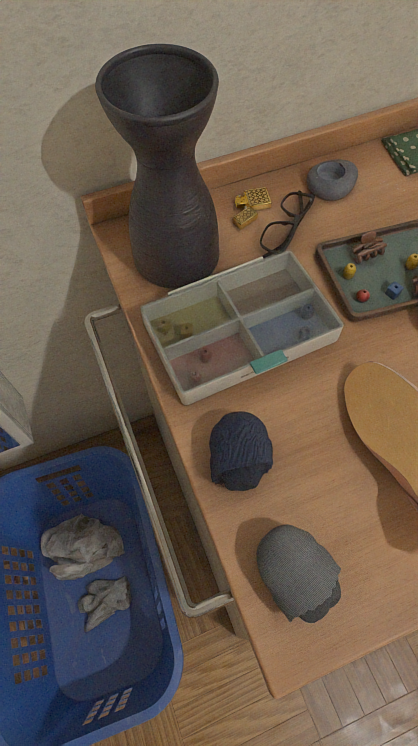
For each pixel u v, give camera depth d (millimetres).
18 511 1261
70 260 823
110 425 1422
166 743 1152
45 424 1267
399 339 636
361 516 530
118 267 698
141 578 1313
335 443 569
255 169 771
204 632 1257
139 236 617
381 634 478
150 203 575
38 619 1228
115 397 702
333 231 726
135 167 720
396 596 493
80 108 619
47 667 1192
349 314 641
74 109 617
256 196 745
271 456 527
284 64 678
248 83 680
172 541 1360
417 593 494
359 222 734
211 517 531
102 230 732
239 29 615
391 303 656
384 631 479
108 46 573
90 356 1085
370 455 562
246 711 1178
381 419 541
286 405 593
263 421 583
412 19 700
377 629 480
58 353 1030
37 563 1317
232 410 590
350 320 651
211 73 490
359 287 669
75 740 938
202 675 1212
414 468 504
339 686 1200
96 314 773
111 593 1236
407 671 1214
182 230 595
